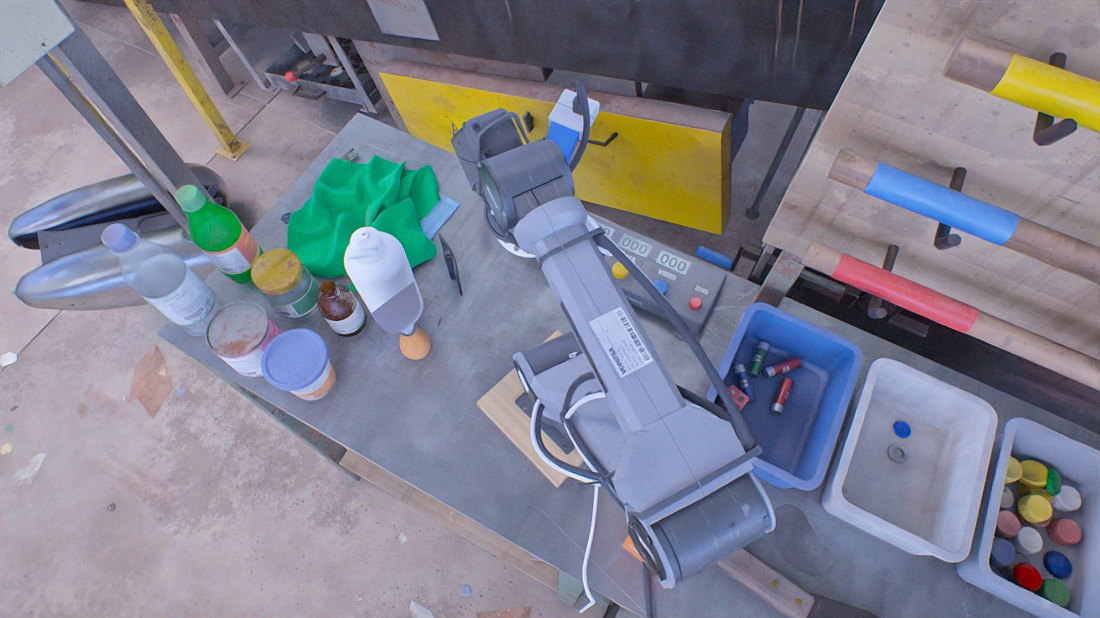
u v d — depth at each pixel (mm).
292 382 738
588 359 441
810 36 999
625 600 698
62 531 1545
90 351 1773
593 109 578
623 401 415
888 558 718
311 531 1548
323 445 1339
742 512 402
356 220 928
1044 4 402
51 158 2103
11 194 2033
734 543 404
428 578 1499
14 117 2192
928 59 468
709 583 706
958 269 617
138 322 1815
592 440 554
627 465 400
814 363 816
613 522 737
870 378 740
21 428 1668
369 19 1499
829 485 730
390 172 969
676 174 1375
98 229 1706
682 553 392
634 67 1226
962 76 392
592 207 2004
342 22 1559
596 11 1163
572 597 1141
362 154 996
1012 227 468
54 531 1545
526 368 648
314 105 2211
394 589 1488
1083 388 1015
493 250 912
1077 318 592
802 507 745
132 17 2434
